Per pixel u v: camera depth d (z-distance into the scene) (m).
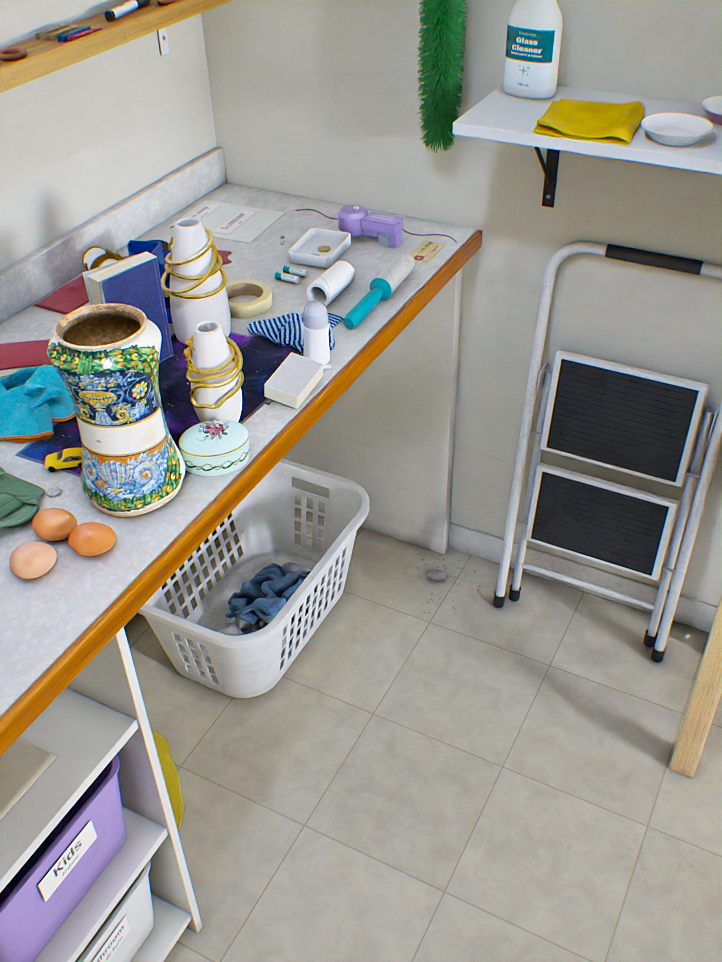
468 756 2.022
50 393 1.438
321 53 1.901
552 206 1.855
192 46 1.981
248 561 2.495
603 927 1.732
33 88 1.639
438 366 2.161
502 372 2.137
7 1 1.543
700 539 2.145
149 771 1.429
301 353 1.591
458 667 2.211
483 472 2.333
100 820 1.401
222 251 1.897
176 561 1.239
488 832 1.884
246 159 2.132
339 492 2.345
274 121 2.042
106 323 1.229
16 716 1.032
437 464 2.335
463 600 2.377
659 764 1.996
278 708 2.132
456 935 1.727
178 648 2.105
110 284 1.438
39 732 1.334
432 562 2.486
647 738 2.047
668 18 1.576
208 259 1.540
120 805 1.451
